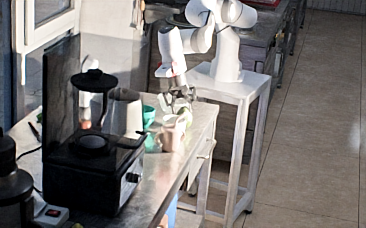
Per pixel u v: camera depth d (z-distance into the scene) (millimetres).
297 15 6726
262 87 3451
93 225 2011
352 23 8435
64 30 3575
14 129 2598
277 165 4468
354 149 4818
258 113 3619
